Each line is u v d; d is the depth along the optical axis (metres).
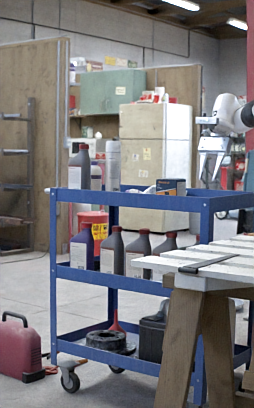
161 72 8.372
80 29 10.709
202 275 1.560
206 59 14.039
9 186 6.103
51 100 6.205
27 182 6.371
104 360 2.532
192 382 2.285
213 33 14.383
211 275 1.544
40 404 2.575
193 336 1.670
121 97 8.423
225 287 1.586
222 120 2.513
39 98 6.301
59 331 3.658
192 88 8.100
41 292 4.647
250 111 2.472
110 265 2.522
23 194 6.527
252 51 5.601
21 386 2.773
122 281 2.448
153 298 4.509
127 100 8.368
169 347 1.703
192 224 7.845
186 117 7.998
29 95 6.382
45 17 10.029
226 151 2.479
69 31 10.445
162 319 2.455
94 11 10.954
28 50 6.352
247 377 2.107
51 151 6.249
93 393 2.714
